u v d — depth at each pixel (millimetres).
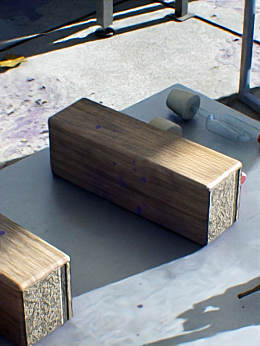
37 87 2914
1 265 786
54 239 926
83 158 968
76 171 985
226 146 1059
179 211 911
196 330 823
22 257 795
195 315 838
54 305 805
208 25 3254
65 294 811
